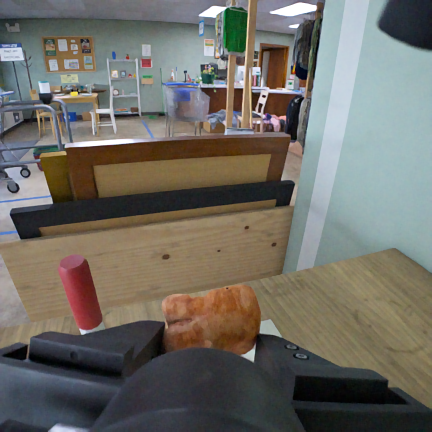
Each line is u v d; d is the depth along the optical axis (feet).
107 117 24.413
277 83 29.207
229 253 2.390
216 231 2.236
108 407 0.188
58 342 0.293
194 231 2.167
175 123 21.894
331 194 1.899
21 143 15.534
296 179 11.183
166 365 0.221
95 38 21.204
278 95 20.820
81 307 0.552
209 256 2.334
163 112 25.266
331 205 1.914
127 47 22.318
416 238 1.323
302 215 2.266
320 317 1.008
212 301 0.545
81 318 0.566
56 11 17.382
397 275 1.235
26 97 21.492
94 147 1.673
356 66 1.511
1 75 20.088
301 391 0.289
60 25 19.931
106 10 17.841
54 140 16.223
